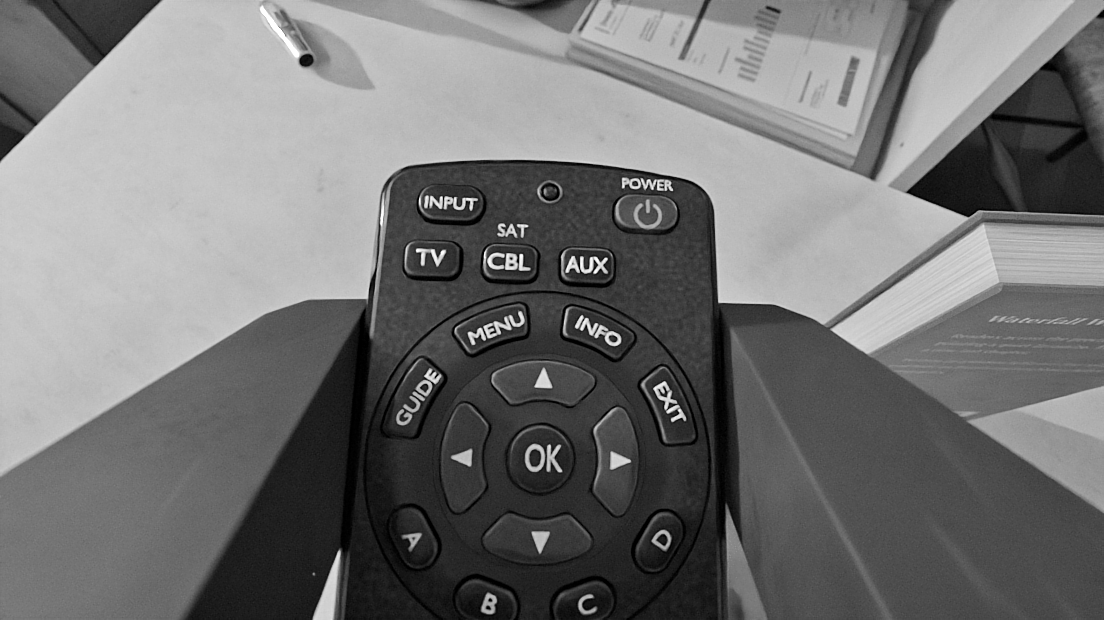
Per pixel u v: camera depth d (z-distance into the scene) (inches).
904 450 2.63
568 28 23.77
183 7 15.62
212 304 12.69
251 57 15.15
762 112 21.39
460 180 3.62
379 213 3.61
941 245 6.62
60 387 11.87
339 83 15.02
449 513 3.21
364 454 3.26
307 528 2.77
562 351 3.43
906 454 2.61
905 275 7.38
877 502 2.35
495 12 23.85
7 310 12.37
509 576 3.15
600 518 3.26
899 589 2.00
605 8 22.66
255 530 2.27
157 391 2.84
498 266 3.47
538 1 23.08
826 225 14.36
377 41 15.60
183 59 15.00
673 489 3.30
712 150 14.97
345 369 3.27
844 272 13.92
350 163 14.18
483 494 3.32
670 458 3.33
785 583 2.70
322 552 2.96
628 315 3.51
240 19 15.59
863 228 14.39
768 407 2.93
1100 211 57.84
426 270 3.44
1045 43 13.99
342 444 3.24
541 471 3.26
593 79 15.57
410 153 14.39
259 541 2.30
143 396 2.80
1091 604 1.98
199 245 13.17
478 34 15.89
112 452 2.46
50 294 12.55
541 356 3.43
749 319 3.65
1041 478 2.51
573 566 3.19
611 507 3.24
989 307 6.17
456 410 3.29
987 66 16.10
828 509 2.30
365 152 14.32
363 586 3.11
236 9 15.70
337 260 13.24
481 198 3.56
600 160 14.65
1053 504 2.38
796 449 2.60
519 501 3.27
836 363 3.25
